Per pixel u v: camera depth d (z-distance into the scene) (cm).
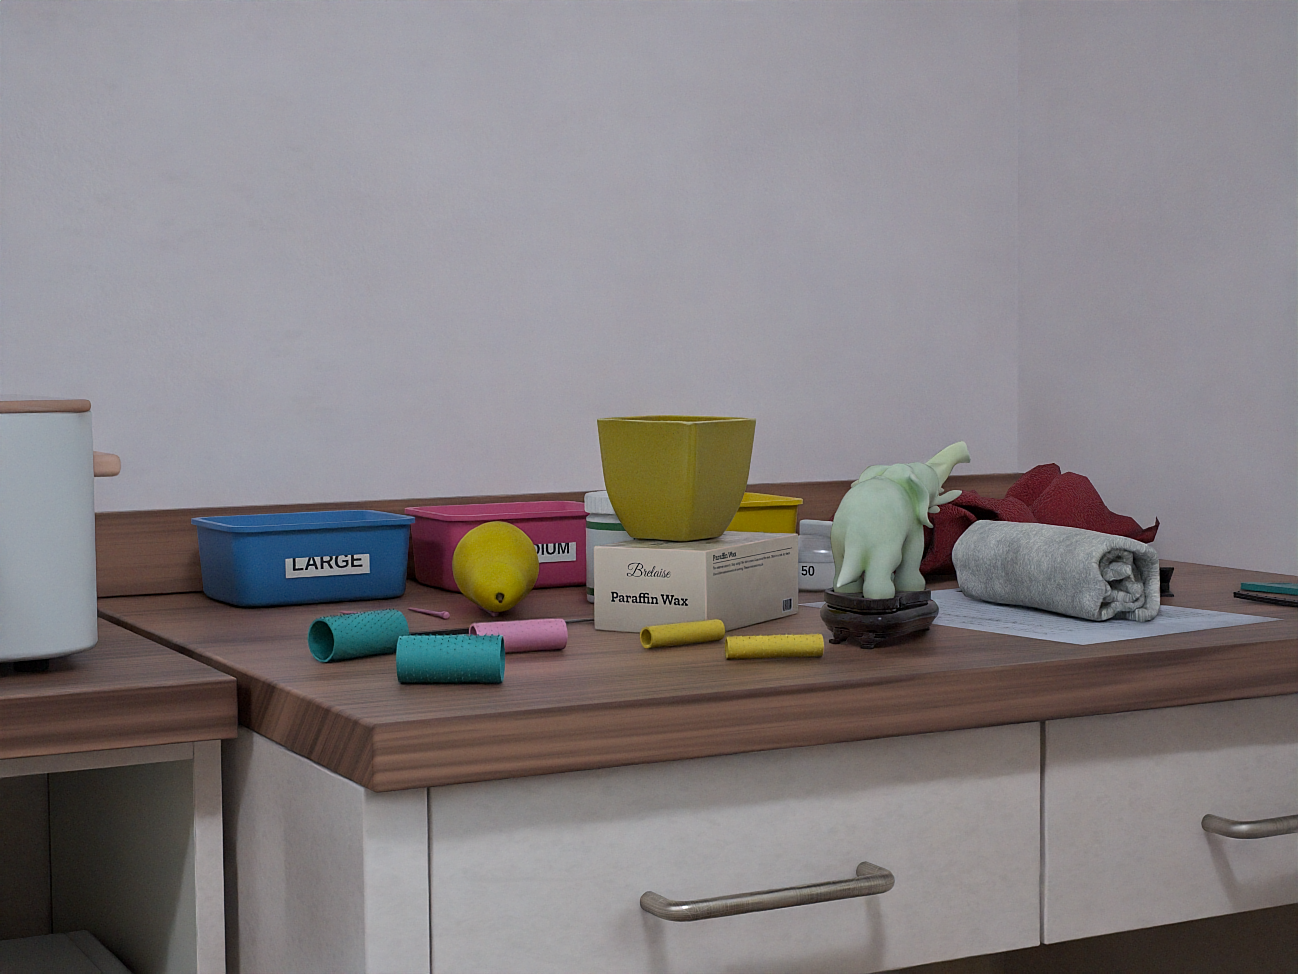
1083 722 142.6
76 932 157.4
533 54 195.3
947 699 134.8
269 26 184.0
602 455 158.9
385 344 190.3
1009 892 140.5
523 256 195.9
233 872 142.2
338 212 187.7
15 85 174.7
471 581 163.2
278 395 186.1
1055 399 216.3
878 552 145.9
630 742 124.8
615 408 200.9
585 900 126.4
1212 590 176.8
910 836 136.7
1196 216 197.3
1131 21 204.2
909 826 136.6
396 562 175.4
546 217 196.7
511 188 195.0
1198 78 196.4
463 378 193.8
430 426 192.6
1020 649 143.9
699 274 204.2
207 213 182.4
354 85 187.8
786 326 208.8
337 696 127.0
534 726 121.9
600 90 198.5
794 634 152.3
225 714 135.7
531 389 196.9
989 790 139.3
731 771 130.5
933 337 216.7
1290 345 187.5
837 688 131.0
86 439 139.6
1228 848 148.9
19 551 136.0
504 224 194.9
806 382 210.2
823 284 210.5
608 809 126.8
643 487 157.3
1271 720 150.1
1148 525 204.7
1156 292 202.5
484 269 194.2
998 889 140.1
